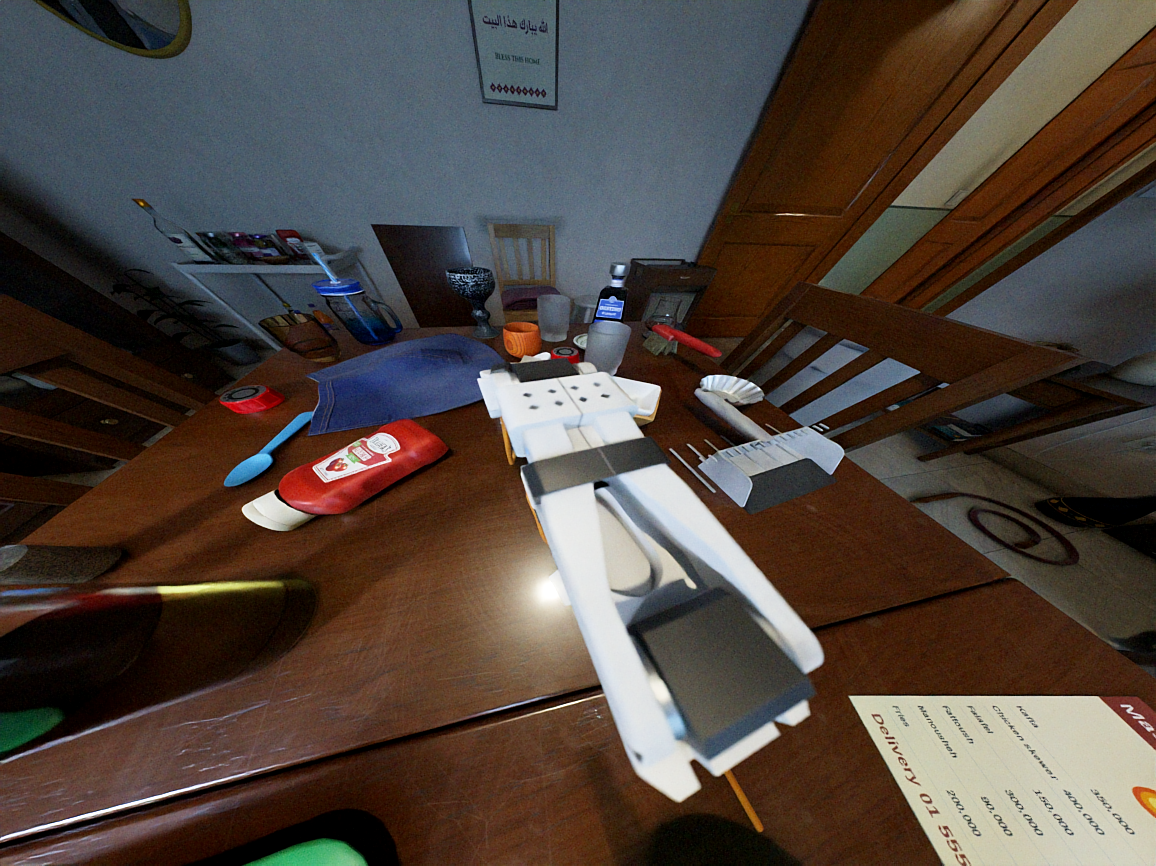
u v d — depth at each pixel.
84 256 1.304
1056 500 1.022
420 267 1.553
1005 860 0.126
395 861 0.121
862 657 0.183
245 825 0.126
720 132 1.285
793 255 1.760
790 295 0.523
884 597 0.212
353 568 0.214
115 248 1.297
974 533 0.969
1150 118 1.618
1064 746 0.154
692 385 0.455
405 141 1.146
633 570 0.108
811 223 1.594
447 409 0.369
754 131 1.302
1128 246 0.929
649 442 0.091
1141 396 0.799
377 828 0.127
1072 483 1.093
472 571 0.216
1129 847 0.130
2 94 0.906
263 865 0.109
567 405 0.093
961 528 0.983
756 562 0.229
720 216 1.523
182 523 0.237
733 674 0.052
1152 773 0.148
